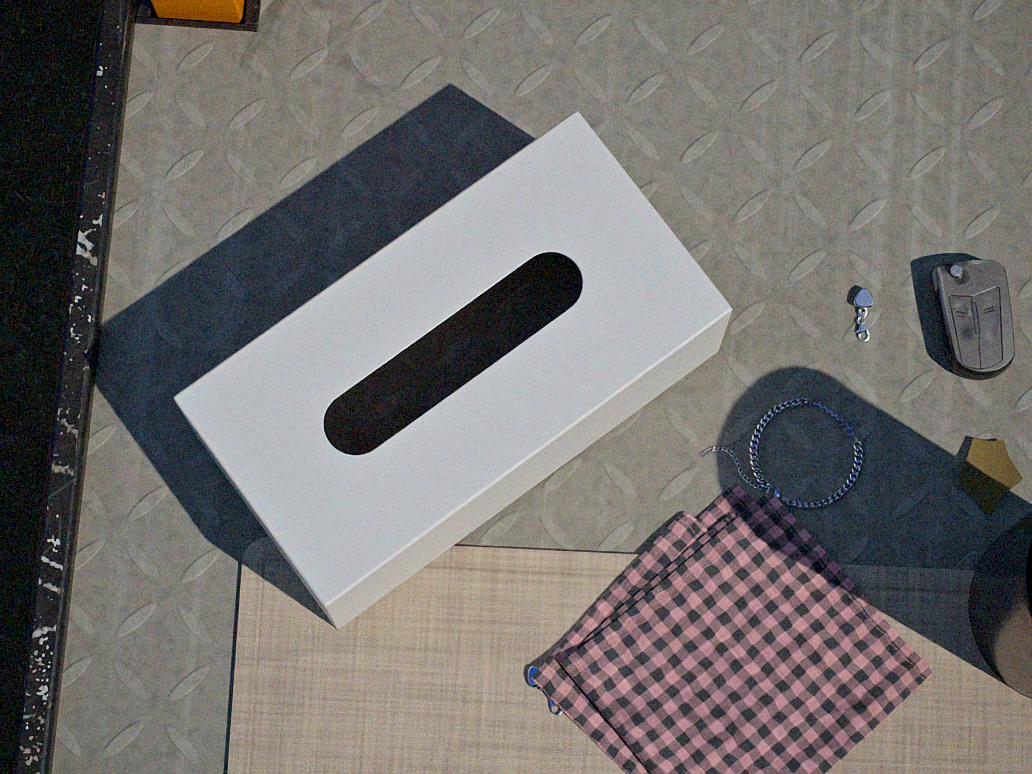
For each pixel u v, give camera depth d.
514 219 1.293
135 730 1.330
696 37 1.409
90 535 1.352
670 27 1.411
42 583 1.334
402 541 1.256
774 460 1.360
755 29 1.410
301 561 1.254
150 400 1.367
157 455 1.361
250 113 1.401
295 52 1.408
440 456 1.266
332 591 1.251
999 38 1.409
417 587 1.342
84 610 1.343
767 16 1.412
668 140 1.397
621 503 1.355
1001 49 1.408
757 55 1.407
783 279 1.381
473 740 1.326
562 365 1.276
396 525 1.258
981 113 1.400
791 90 1.403
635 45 1.409
